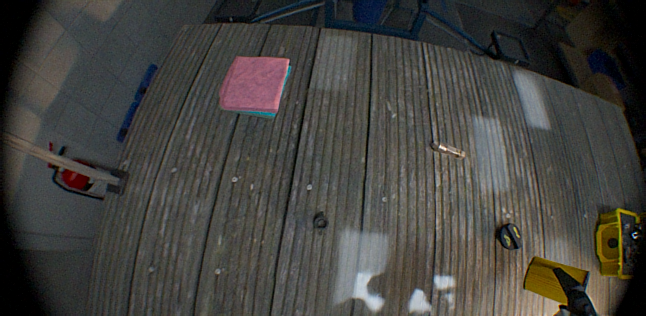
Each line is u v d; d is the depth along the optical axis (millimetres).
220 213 450
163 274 397
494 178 491
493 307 386
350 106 548
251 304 389
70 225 787
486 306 388
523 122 554
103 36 860
